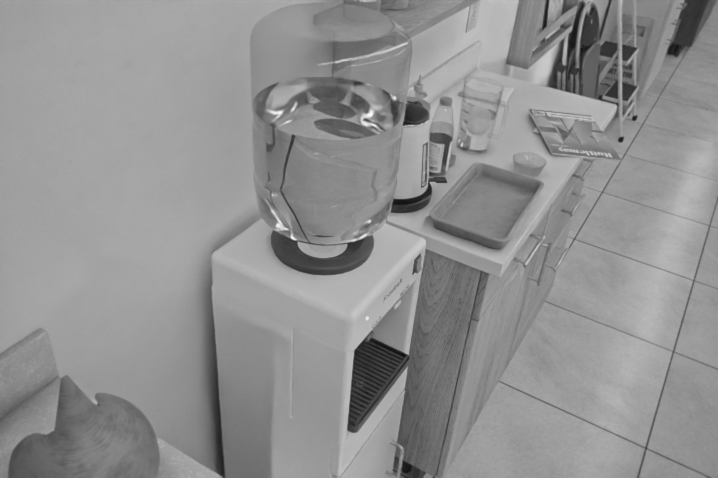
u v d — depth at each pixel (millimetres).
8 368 990
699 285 2916
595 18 3513
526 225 1556
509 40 2664
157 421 1416
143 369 1309
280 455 1493
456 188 1614
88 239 1063
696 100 4696
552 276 2525
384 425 1585
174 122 1141
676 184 3662
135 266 1183
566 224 2344
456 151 1842
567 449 2145
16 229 938
